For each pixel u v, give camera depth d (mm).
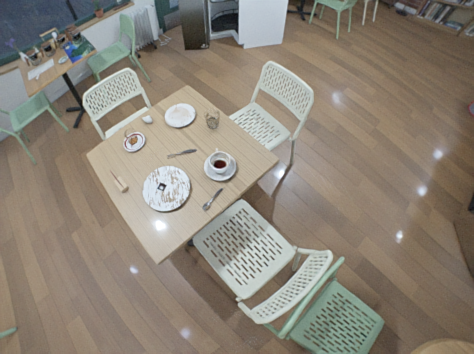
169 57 2707
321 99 2333
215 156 1059
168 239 917
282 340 1286
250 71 2540
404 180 1863
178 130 1187
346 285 1457
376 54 2859
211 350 1255
